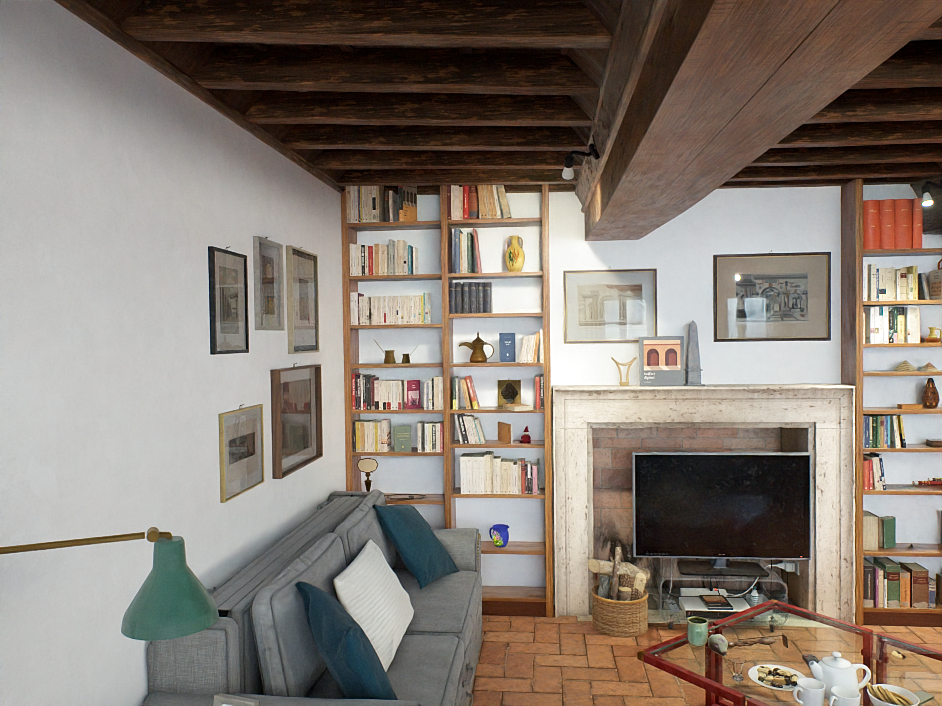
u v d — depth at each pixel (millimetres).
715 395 4125
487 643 3881
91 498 1910
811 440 4105
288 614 2318
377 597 2779
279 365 3273
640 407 4175
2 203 1607
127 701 2063
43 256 1737
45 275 1743
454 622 3107
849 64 1239
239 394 2842
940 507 4174
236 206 2833
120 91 2062
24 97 1679
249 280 2950
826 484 4080
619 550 4042
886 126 2994
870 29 1092
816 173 3861
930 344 3971
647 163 2001
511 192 4355
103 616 1956
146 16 2015
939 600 4079
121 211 2060
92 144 1931
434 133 3188
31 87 1703
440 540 3868
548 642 3884
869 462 4039
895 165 3819
